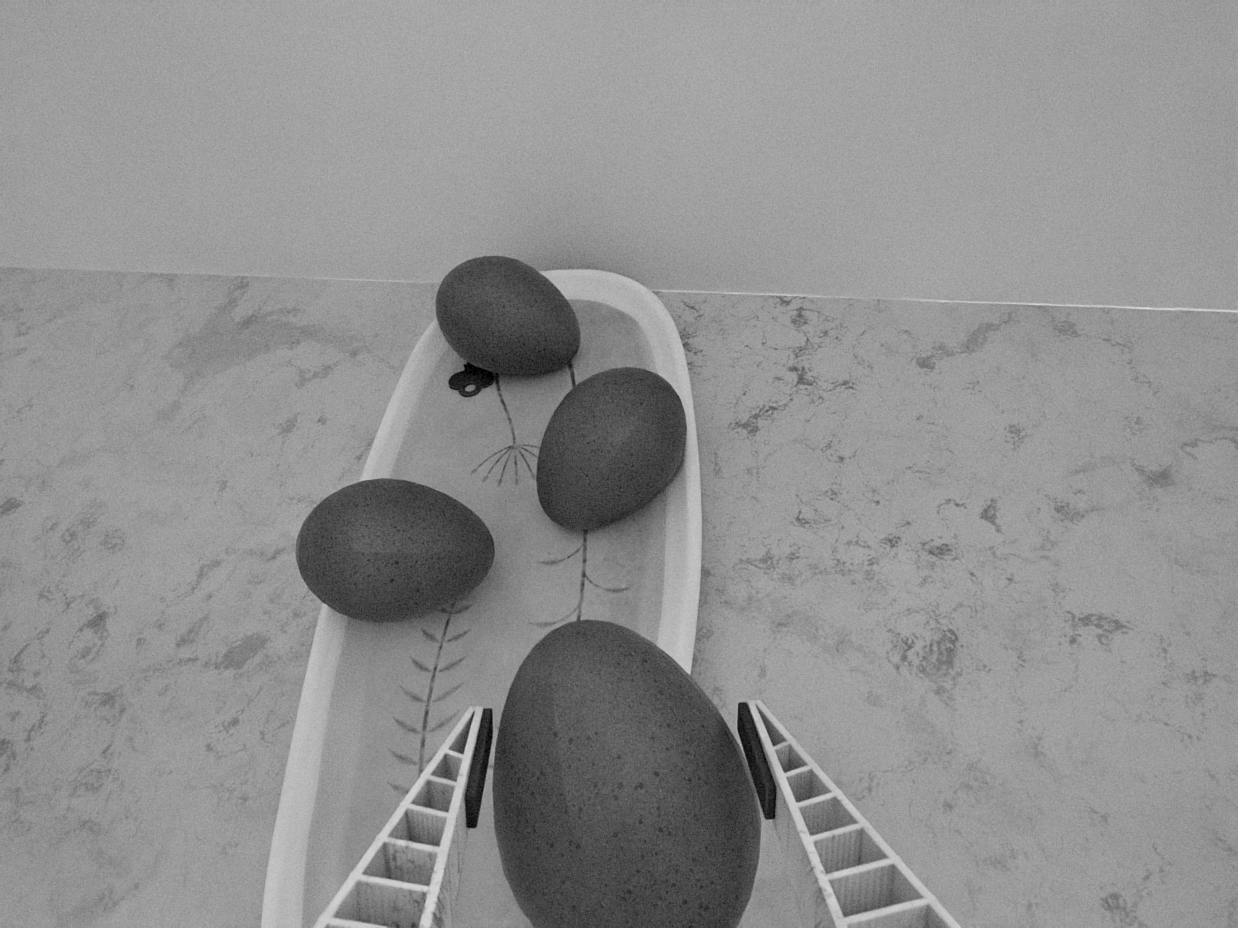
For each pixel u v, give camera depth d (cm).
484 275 42.8
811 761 17.2
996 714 32.2
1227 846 28.3
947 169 41.6
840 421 42.7
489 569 36.4
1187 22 34.7
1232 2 33.9
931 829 29.9
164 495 45.8
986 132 39.9
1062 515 37.4
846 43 38.3
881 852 14.5
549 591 37.0
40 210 58.2
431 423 44.8
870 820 30.4
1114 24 35.4
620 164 45.5
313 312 54.6
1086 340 44.0
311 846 30.7
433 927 13.0
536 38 41.4
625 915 16.9
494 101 44.4
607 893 16.9
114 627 40.5
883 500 39.2
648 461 36.0
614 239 49.2
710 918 17.4
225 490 45.4
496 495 41.0
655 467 36.3
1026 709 32.2
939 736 32.0
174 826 33.7
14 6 46.6
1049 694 32.4
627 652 19.1
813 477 40.6
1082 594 34.9
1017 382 42.8
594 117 43.8
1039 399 41.8
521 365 43.9
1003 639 34.1
